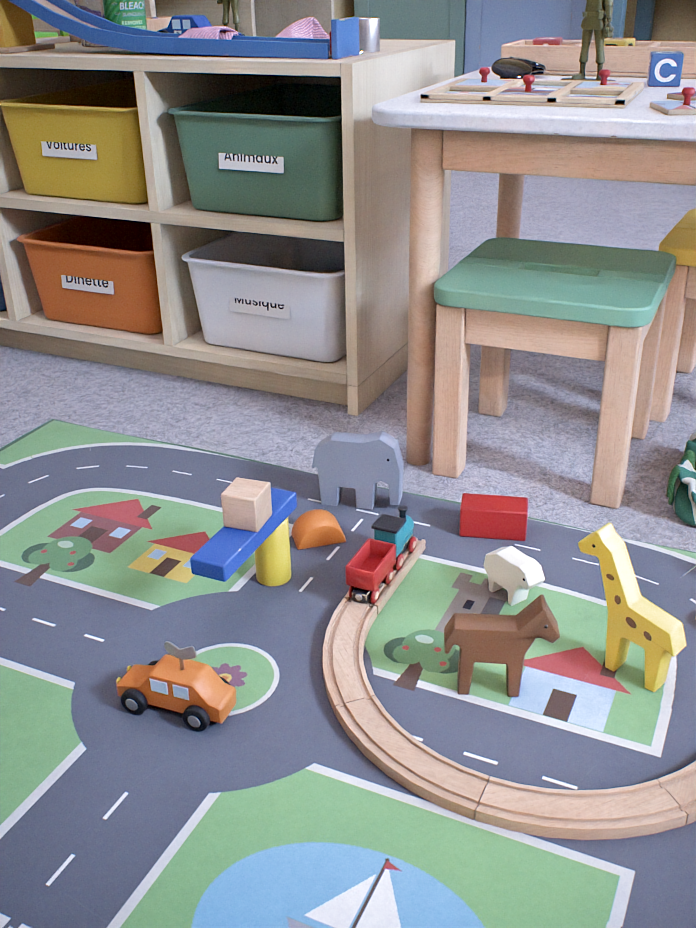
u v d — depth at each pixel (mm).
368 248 1416
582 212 2674
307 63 1287
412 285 1231
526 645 880
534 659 958
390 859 747
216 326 1568
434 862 744
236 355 1552
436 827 774
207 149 1429
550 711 891
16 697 922
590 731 867
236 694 920
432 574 1095
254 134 1383
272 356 1545
